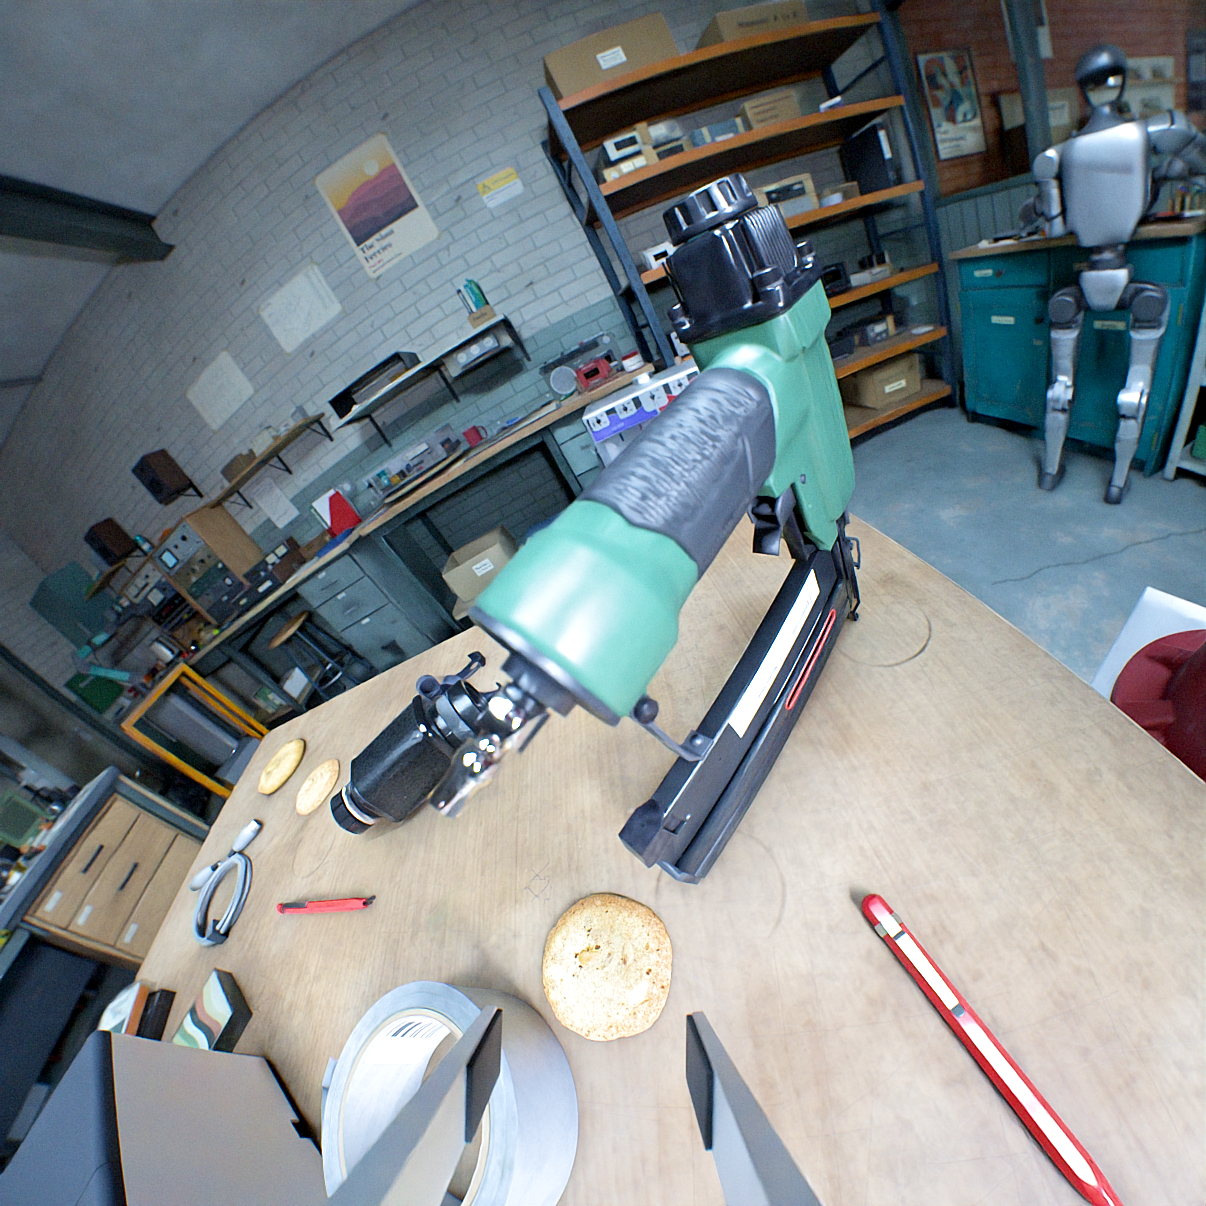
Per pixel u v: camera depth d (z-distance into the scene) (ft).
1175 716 0.492
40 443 4.789
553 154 4.368
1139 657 0.647
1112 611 2.402
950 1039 0.270
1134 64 3.129
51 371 4.250
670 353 5.104
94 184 2.510
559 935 0.549
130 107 2.072
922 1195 0.170
